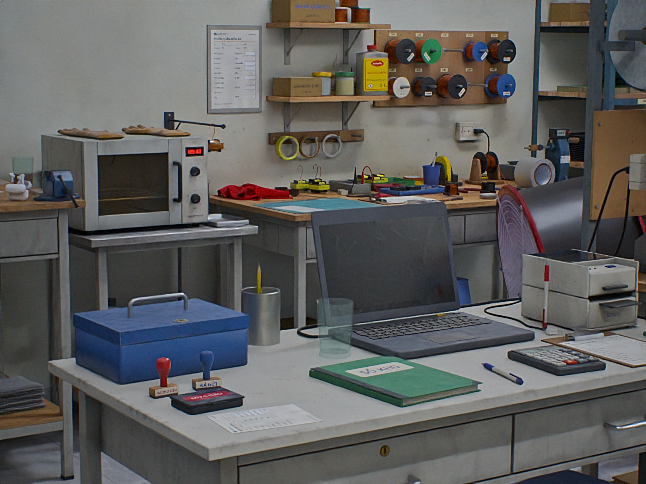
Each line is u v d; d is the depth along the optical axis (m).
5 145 4.448
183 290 4.804
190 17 4.760
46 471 4.082
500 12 5.536
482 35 5.476
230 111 4.893
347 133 5.176
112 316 2.292
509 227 4.727
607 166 3.055
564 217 4.247
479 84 5.408
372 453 2.065
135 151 4.237
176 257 4.856
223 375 2.254
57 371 2.312
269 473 1.964
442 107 5.435
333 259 2.571
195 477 2.047
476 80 5.490
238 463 1.931
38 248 3.857
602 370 2.306
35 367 4.611
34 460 4.188
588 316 2.583
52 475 4.045
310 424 1.969
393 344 2.418
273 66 4.974
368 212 2.630
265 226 4.634
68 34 4.518
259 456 1.948
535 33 5.641
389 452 2.084
